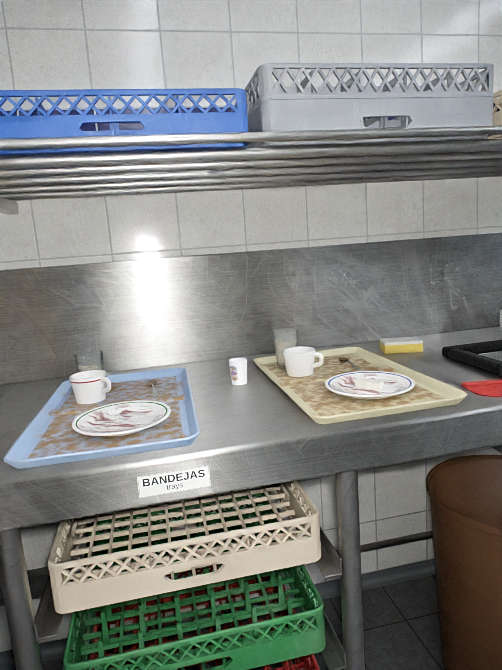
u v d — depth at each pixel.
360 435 0.804
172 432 0.902
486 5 1.533
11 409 1.133
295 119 0.921
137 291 1.410
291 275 1.499
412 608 1.633
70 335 1.390
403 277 1.578
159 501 0.749
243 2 1.383
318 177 1.302
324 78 0.921
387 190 1.558
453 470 1.483
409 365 1.262
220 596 1.138
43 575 1.496
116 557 0.853
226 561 0.899
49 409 1.076
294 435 0.791
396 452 0.823
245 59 1.408
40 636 0.809
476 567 1.192
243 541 0.900
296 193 1.499
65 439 0.906
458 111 0.986
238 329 1.490
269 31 1.410
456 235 1.633
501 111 1.028
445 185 1.597
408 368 1.161
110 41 1.328
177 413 1.006
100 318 1.400
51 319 1.373
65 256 1.388
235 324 1.486
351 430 0.802
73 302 1.378
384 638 1.520
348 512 0.881
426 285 1.599
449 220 1.619
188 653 0.912
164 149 0.898
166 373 1.326
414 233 1.600
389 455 0.821
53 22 1.293
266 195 1.480
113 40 1.329
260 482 0.779
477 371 1.164
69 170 0.953
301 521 0.918
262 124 0.923
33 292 1.352
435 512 1.305
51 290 1.361
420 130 0.951
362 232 1.562
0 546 0.760
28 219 1.353
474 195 1.624
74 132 0.845
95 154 0.867
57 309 1.372
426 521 1.784
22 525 0.711
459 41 1.533
